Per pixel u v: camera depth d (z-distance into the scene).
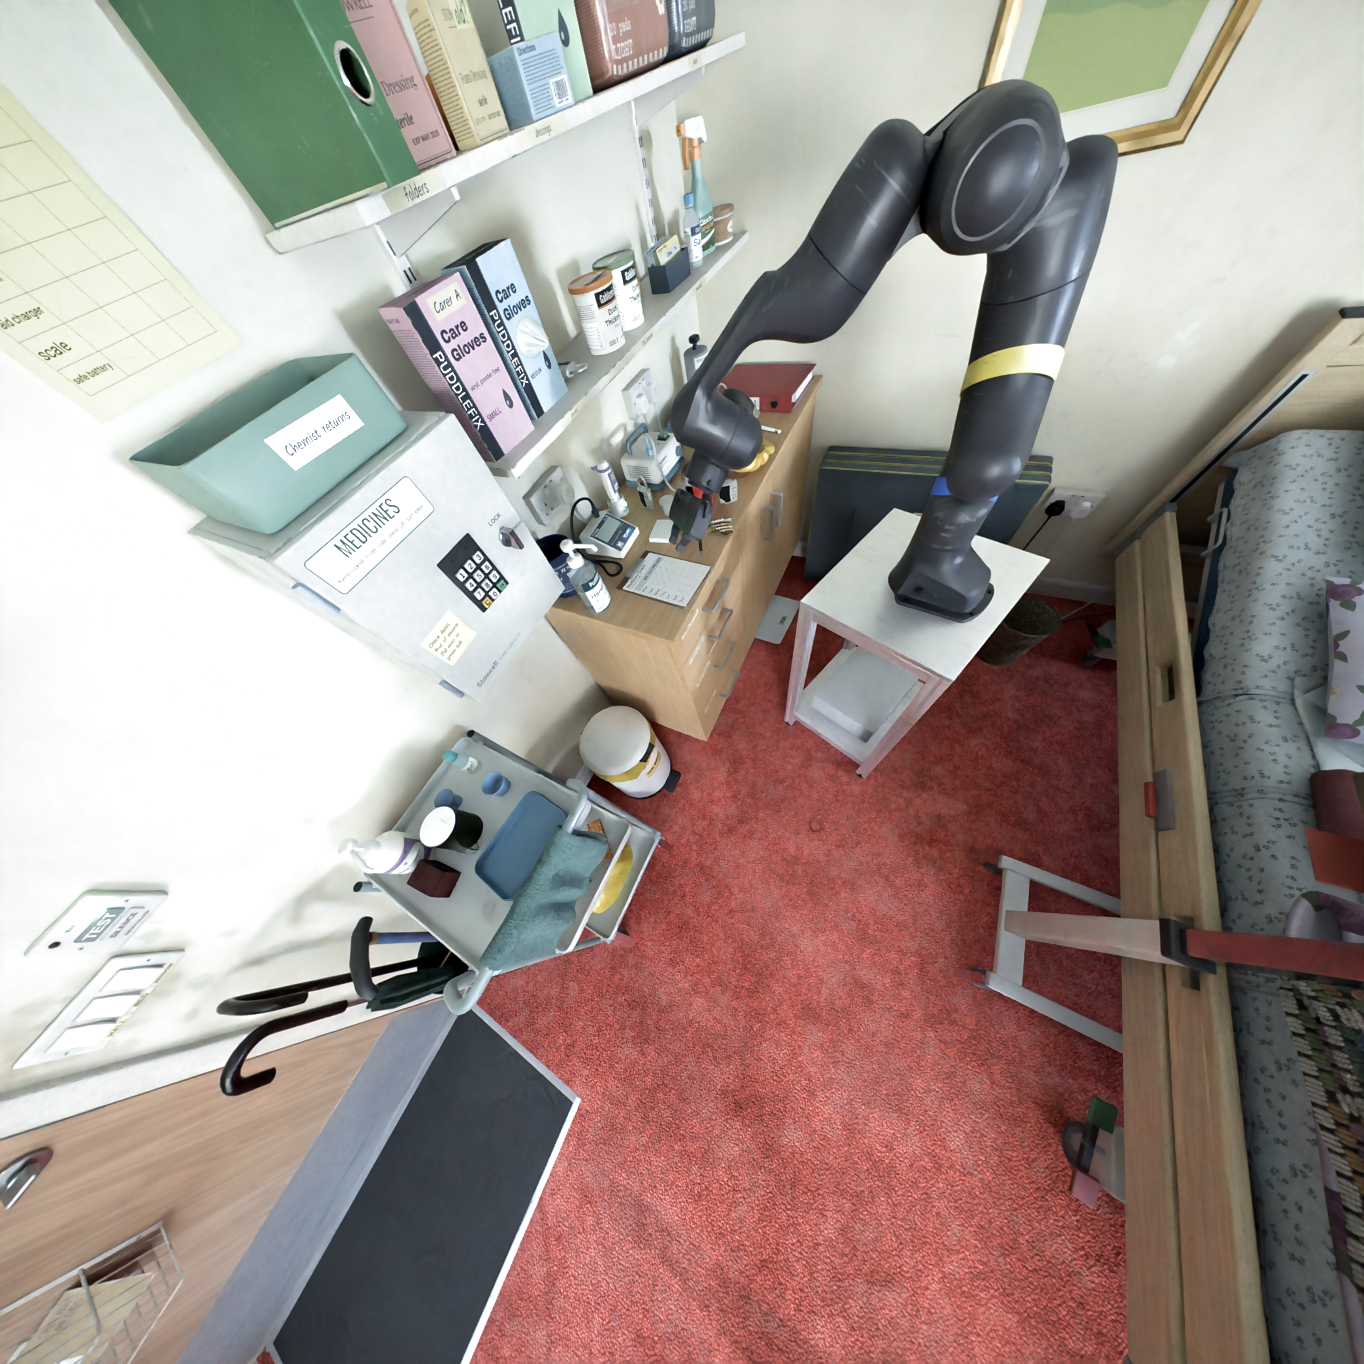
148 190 0.419
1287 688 0.796
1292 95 0.702
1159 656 1.001
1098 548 1.450
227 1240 0.856
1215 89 0.725
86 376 0.419
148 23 0.366
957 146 0.372
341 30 0.344
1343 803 0.658
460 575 0.602
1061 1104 0.965
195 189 0.444
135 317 0.434
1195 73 0.718
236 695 0.603
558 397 0.772
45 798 0.477
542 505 0.984
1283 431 0.964
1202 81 0.717
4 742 0.441
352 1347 1.000
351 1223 1.119
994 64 0.783
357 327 0.600
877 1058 1.072
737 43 0.842
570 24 0.594
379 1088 1.128
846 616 0.901
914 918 1.210
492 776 0.873
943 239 0.412
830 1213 0.953
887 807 1.384
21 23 0.345
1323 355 0.848
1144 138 0.780
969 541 0.752
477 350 0.600
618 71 0.678
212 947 0.672
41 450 0.410
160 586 0.506
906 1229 0.918
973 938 1.157
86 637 0.468
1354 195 0.750
